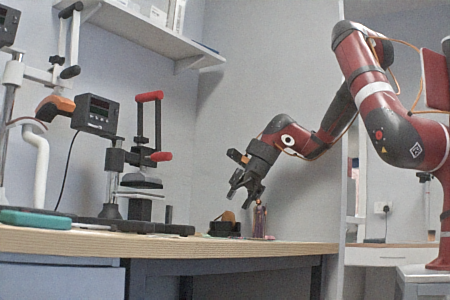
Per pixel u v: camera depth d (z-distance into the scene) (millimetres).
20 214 650
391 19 3479
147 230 1141
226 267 1025
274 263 1197
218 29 1982
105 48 1571
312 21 1696
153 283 1692
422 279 834
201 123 1939
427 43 3261
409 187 3184
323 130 1464
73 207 1424
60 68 1196
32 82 1315
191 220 1878
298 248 1235
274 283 1597
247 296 1653
